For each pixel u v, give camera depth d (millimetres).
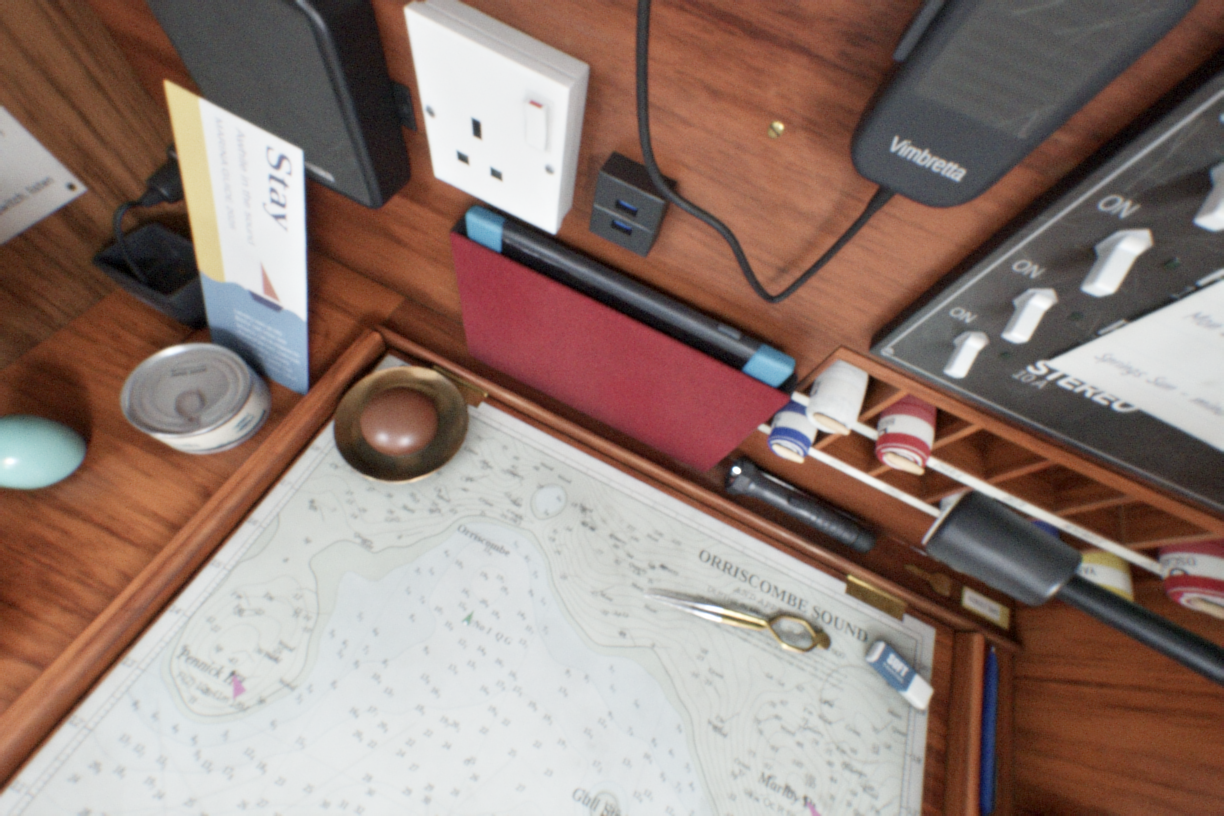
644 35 162
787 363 309
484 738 344
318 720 332
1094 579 366
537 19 222
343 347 455
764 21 188
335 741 329
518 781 337
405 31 255
